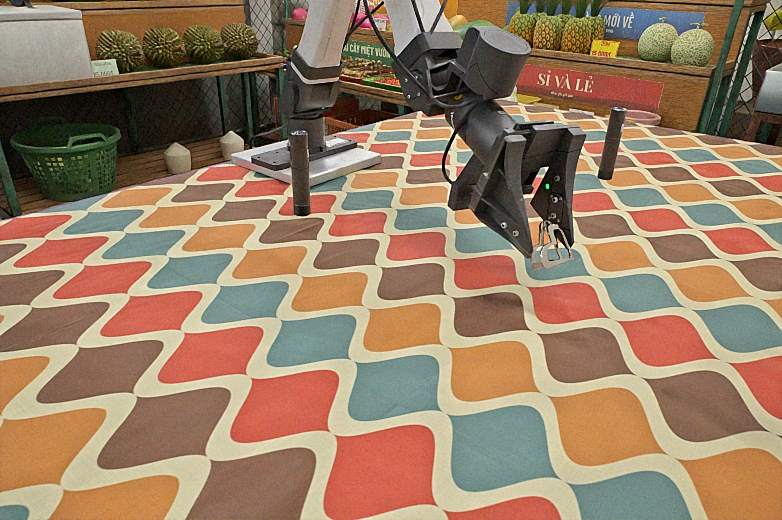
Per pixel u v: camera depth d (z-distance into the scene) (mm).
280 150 995
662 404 477
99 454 416
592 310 604
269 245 723
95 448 420
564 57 2421
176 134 3430
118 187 2681
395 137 1186
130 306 590
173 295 611
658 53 2316
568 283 654
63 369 499
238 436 433
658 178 989
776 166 1062
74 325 558
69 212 800
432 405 468
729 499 394
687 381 504
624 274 677
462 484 398
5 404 460
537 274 672
